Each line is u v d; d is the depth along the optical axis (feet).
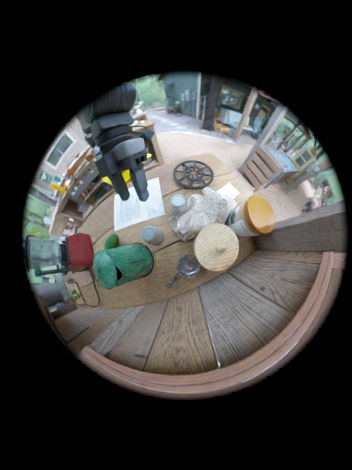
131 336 0.405
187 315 0.630
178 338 0.375
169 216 1.215
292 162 1.920
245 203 0.701
